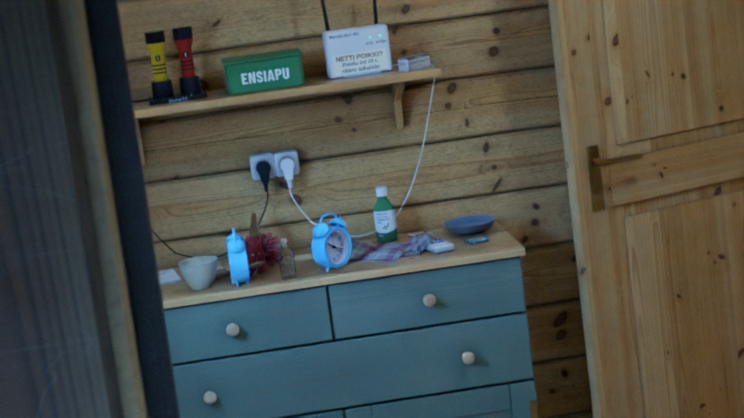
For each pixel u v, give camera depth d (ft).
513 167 17.551
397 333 16.270
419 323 16.276
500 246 16.417
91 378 2.361
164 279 16.688
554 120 17.525
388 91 17.299
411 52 17.255
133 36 16.922
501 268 16.284
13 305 2.334
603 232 16.632
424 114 17.365
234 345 16.108
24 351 2.345
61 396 2.360
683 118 16.893
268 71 16.530
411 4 17.181
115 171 2.486
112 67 2.463
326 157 17.348
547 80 17.454
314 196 17.366
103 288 2.401
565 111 16.371
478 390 16.443
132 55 16.949
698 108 16.954
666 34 16.714
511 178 17.566
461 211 17.560
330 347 16.214
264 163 17.037
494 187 17.561
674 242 16.997
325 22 16.787
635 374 16.989
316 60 17.160
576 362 17.942
